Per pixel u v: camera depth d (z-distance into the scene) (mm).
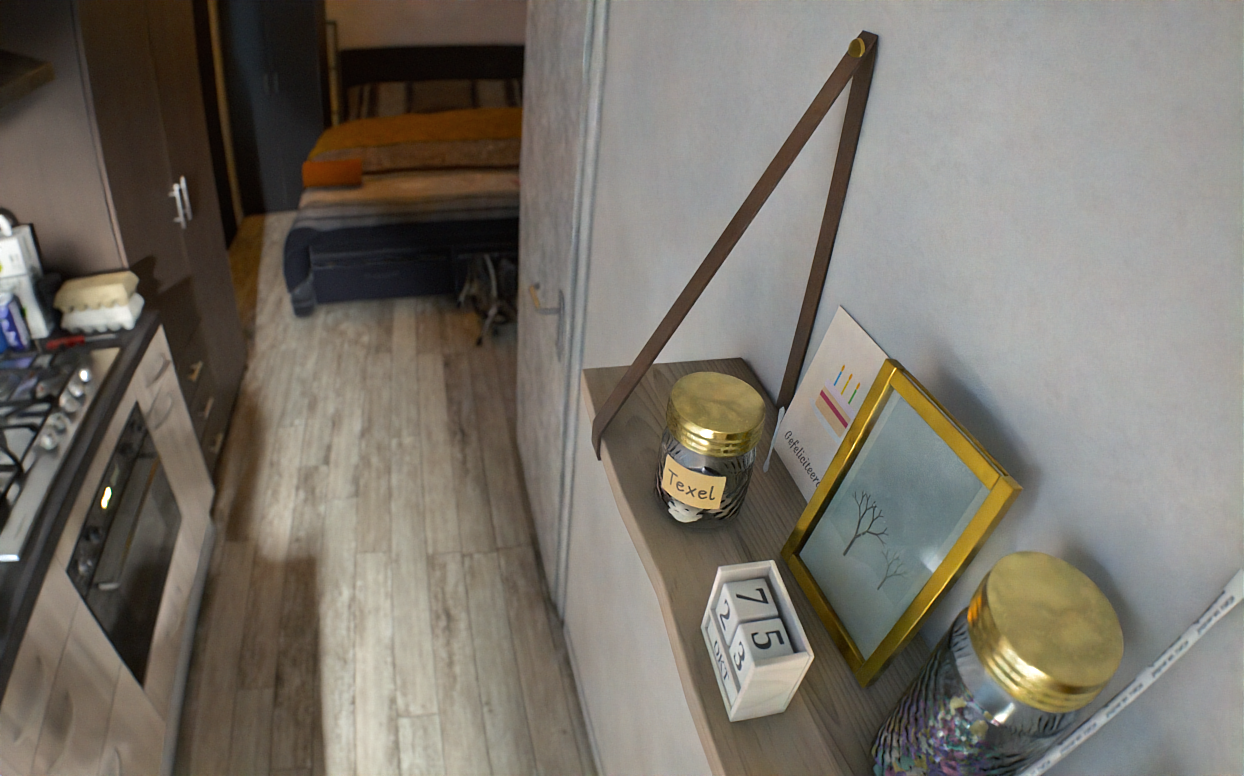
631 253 1155
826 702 419
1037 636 268
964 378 420
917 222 453
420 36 4749
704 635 457
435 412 2989
